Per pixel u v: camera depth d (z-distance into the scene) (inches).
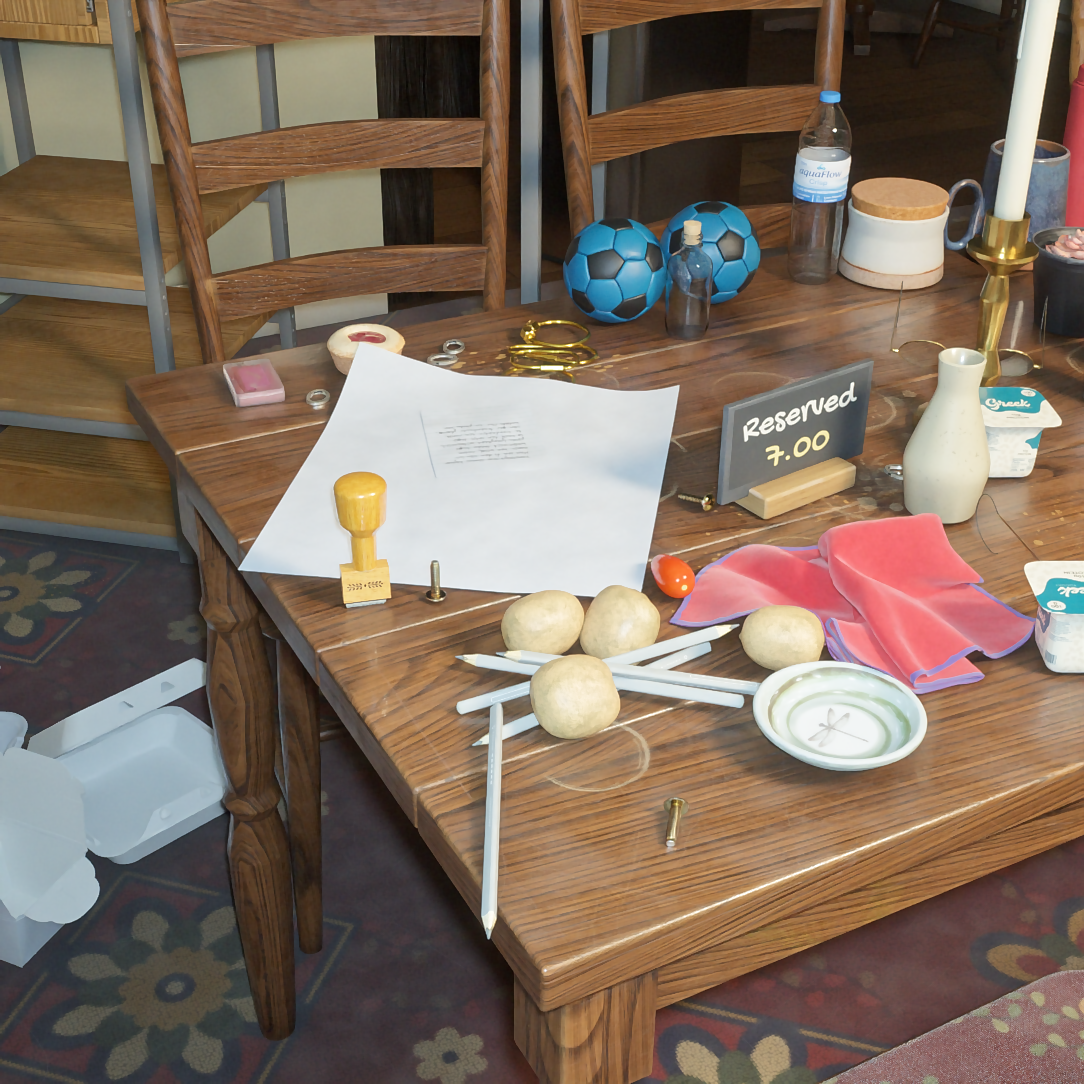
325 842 75.53
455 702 36.39
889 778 34.15
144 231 86.51
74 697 85.41
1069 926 71.13
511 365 52.72
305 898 67.58
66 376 97.10
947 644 37.54
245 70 117.72
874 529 39.76
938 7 201.84
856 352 53.92
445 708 36.19
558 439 47.80
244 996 67.09
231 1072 63.60
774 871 31.59
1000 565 41.88
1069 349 54.28
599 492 44.93
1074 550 42.59
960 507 43.21
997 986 67.97
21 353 100.05
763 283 59.41
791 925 35.21
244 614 54.18
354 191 126.34
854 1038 65.41
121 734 80.03
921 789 33.84
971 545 42.77
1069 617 36.55
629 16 69.01
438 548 42.18
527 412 49.27
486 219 70.76
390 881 73.25
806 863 31.80
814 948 69.81
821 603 39.87
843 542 39.44
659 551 42.32
